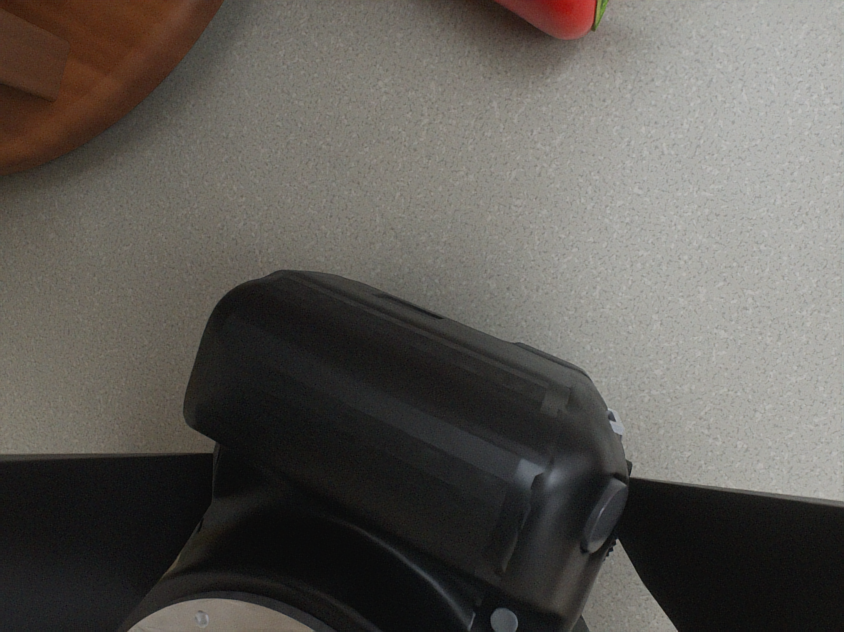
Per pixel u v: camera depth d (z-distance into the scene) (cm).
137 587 7.0
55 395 15.2
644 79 11.0
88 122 12.1
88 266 14.5
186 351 14.1
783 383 11.1
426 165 12.2
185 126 13.4
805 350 10.9
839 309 10.7
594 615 12.5
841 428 10.9
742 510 6.4
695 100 10.8
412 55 12.0
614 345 11.7
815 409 11.0
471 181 12.0
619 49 11.0
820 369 10.9
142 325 14.3
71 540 5.7
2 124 12.3
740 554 6.4
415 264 12.5
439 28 11.8
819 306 10.8
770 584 6.0
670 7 10.7
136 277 14.2
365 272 12.8
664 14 10.8
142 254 14.1
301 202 12.9
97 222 14.3
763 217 10.8
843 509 5.2
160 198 13.8
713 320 11.2
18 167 13.0
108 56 11.5
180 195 13.6
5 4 11.9
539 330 12.0
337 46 12.3
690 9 10.7
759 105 10.6
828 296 10.7
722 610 6.6
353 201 12.6
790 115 10.5
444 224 12.2
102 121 12.3
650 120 11.0
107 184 14.1
